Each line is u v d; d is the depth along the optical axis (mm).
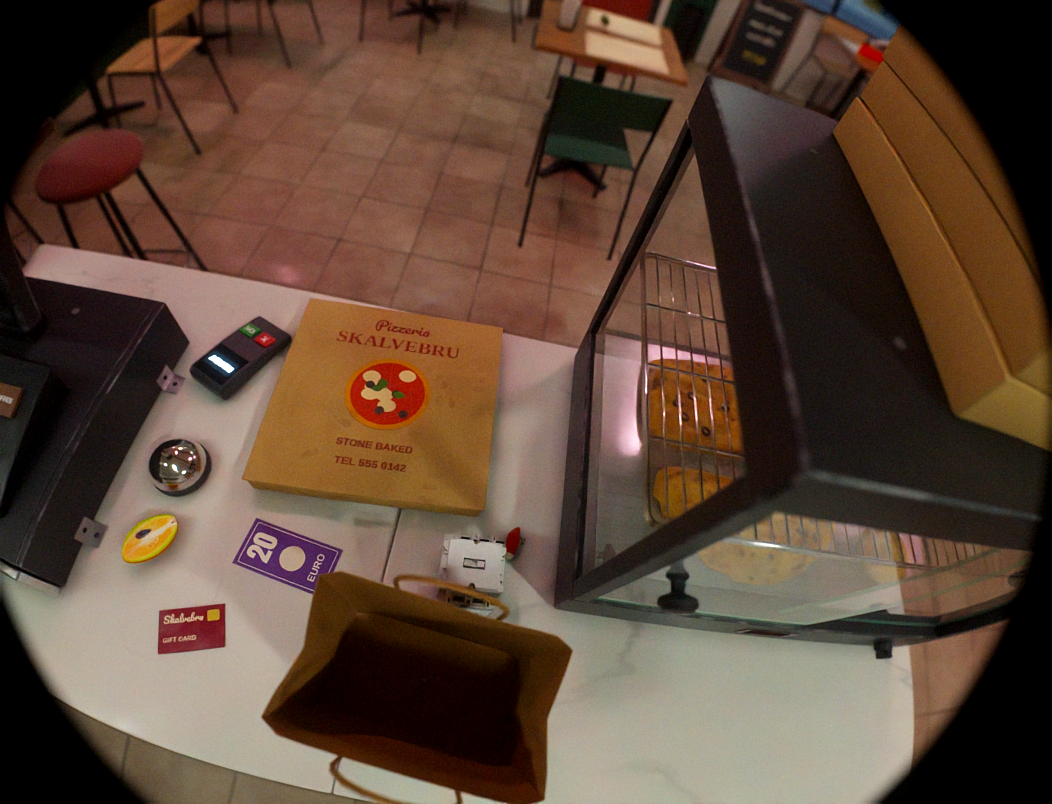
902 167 318
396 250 2165
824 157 383
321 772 494
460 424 706
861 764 573
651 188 2775
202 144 2364
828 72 3529
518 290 2161
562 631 621
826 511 239
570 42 1972
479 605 554
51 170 1095
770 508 244
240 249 2023
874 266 307
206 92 2634
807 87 4042
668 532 337
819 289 280
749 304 289
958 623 552
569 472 693
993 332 230
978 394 230
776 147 372
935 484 218
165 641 529
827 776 562
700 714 590
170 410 683
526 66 3375
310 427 664
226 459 661
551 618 627
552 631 619
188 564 582
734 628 595
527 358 842
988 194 237
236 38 3054
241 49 2969
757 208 314
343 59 3043
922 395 249
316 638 383
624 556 411
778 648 650
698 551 323
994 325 228
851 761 575
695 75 3873
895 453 224
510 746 475
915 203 300
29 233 1567
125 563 565
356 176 2394
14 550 451
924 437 233
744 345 286
